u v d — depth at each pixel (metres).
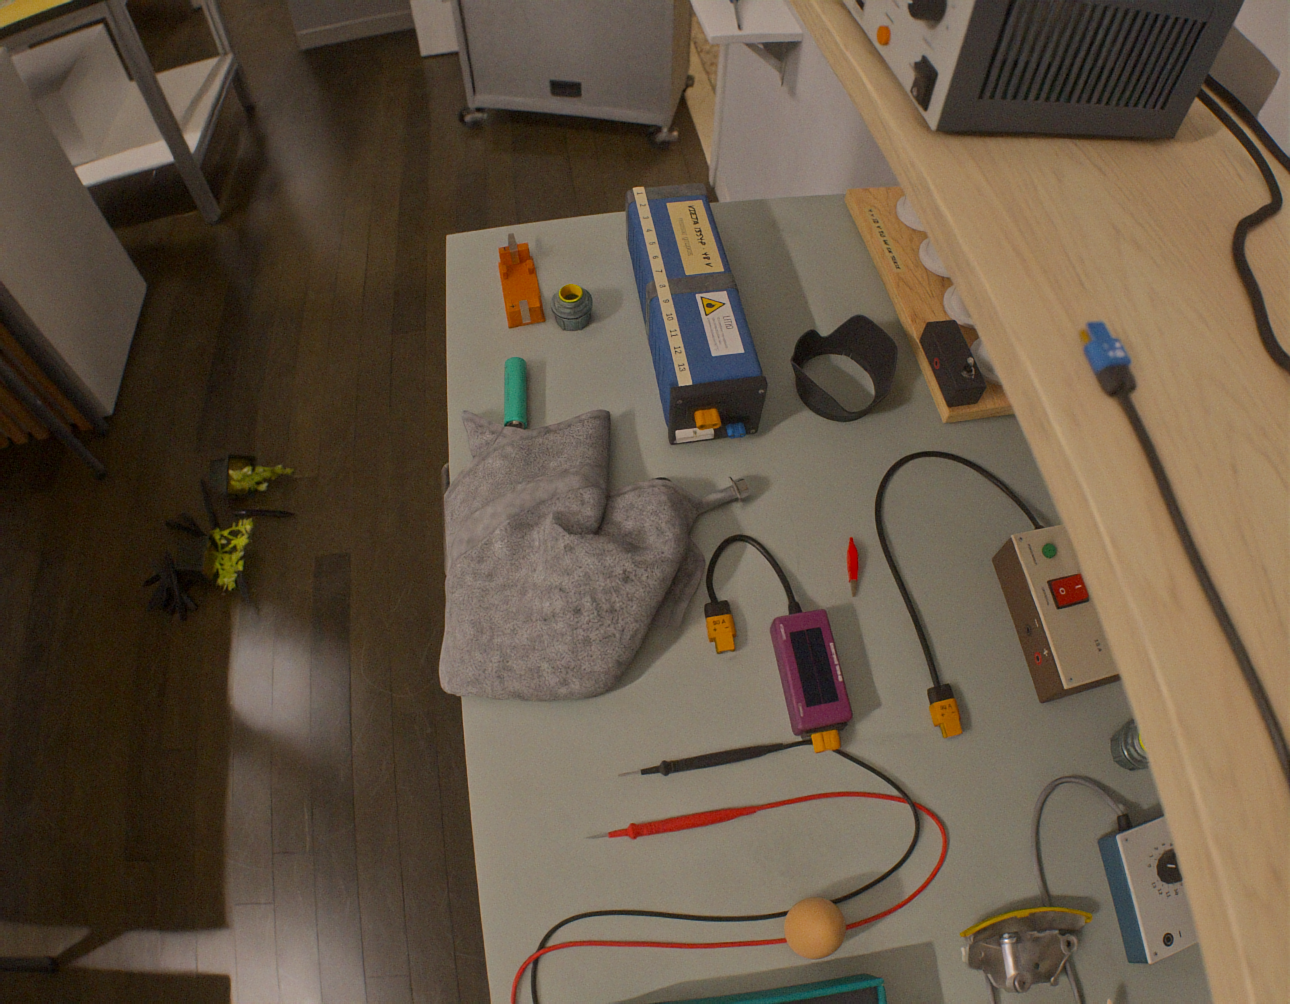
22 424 1.622
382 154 2.149
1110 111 0.347
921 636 0.588
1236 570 0.241
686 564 0.618
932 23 0.327
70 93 1.714
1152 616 0.234
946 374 0.666
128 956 1.098
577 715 0.566
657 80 1.947
